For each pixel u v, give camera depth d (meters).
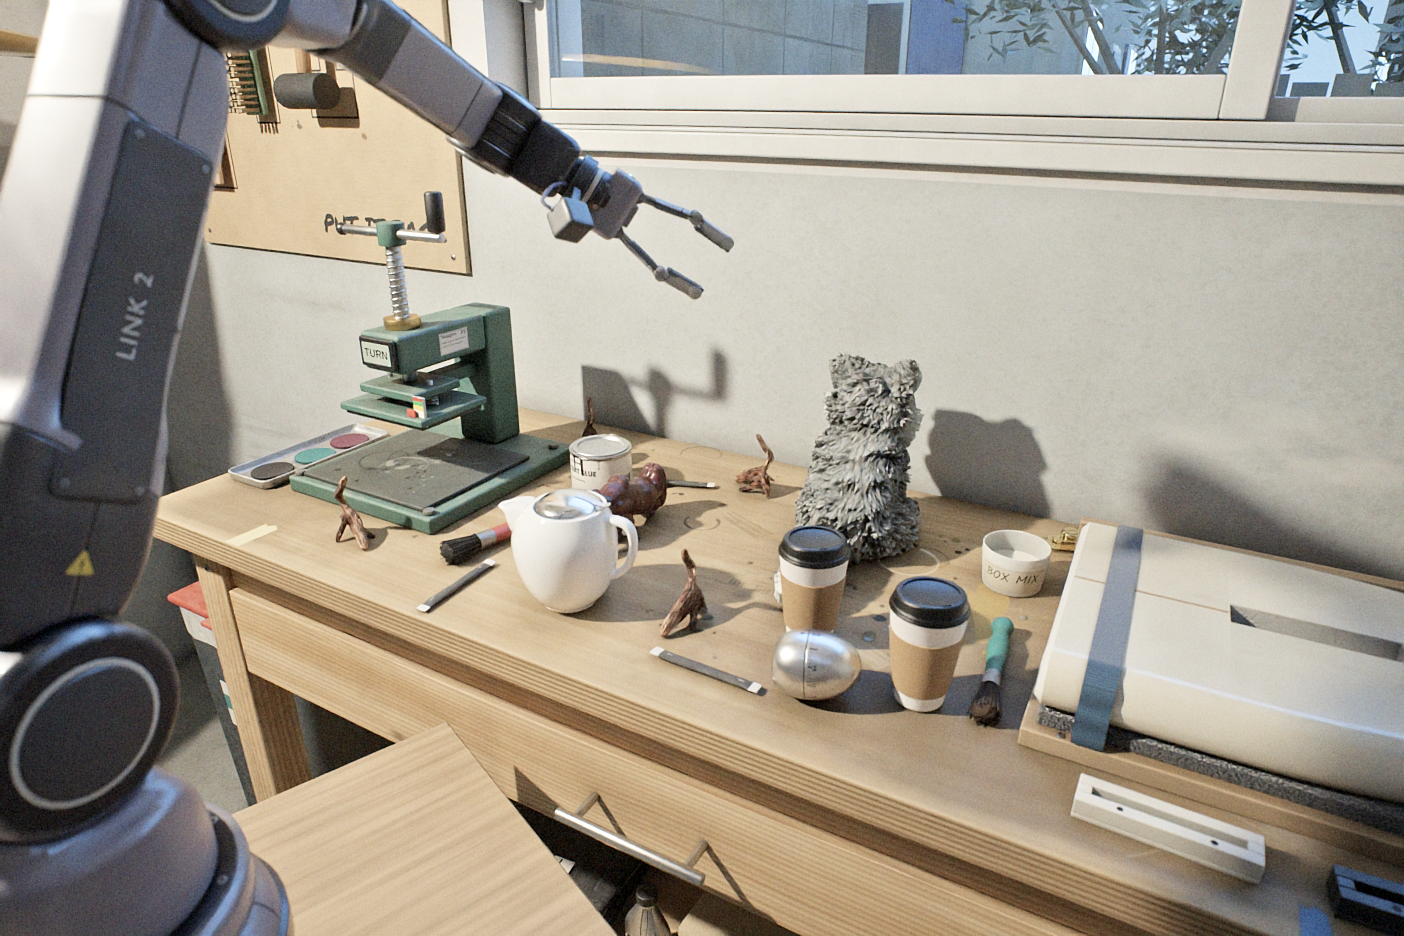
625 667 0.771
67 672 0.351
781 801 0.756
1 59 1.664
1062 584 0.915
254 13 0.404
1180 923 0.547
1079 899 0.578
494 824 0.751
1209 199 0.875
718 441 1.272
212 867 0.433
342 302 1.578
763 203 1.114
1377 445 0.873
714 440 1.274
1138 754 0.644
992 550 0.934
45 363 0.346
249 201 1.596
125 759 0.378
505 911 0.668
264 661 1.116
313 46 0.479
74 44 0.366
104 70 0.359
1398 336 0.835
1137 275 0.930
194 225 0.398
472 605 0.864
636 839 0.858
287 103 1.365
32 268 0.353
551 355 1.373
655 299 1.243
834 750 0.673
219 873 0.438
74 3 0.370
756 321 1.176
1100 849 0.581
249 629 1.107
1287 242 0.854
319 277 1.587
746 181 1.116
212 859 0.434
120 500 0.373
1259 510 0.947
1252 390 0.912
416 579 0.909
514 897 0.681
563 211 0.620
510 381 1.216
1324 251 0.842
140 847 0.382
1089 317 0.968
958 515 1.071
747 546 0.990
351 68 0.508
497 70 1.271
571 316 1.328
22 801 0.340
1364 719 0.584
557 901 0.678
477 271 1.392
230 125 1.552
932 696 0.703
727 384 1.232
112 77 0.359
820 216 1.083
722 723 0.702
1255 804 0.601
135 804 0.391
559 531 0.799
